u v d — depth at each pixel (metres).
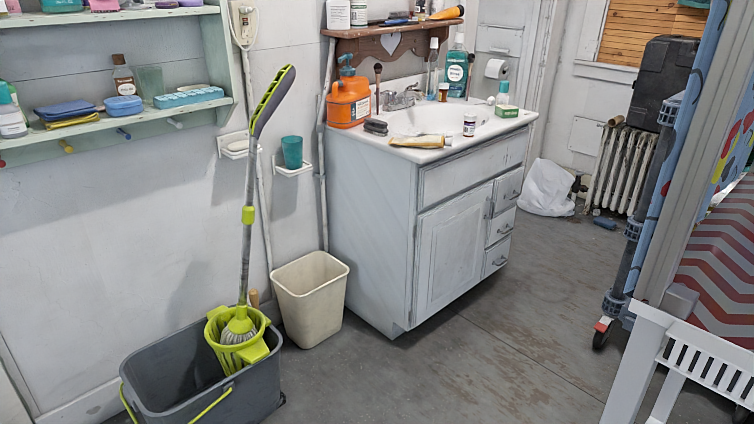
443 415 1.489
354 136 1.522
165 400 1.470
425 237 1.512
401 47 1.774
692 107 0.483
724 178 0.828
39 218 1.154
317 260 1.822
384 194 1.527
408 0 1.740
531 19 2.548
